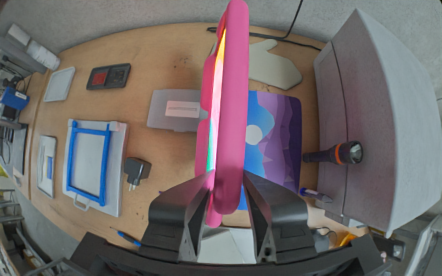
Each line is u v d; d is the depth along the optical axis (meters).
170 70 0.397
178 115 0.351
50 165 0.368
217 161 0.123
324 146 0.313
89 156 0.358
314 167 0.343
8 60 0.253
